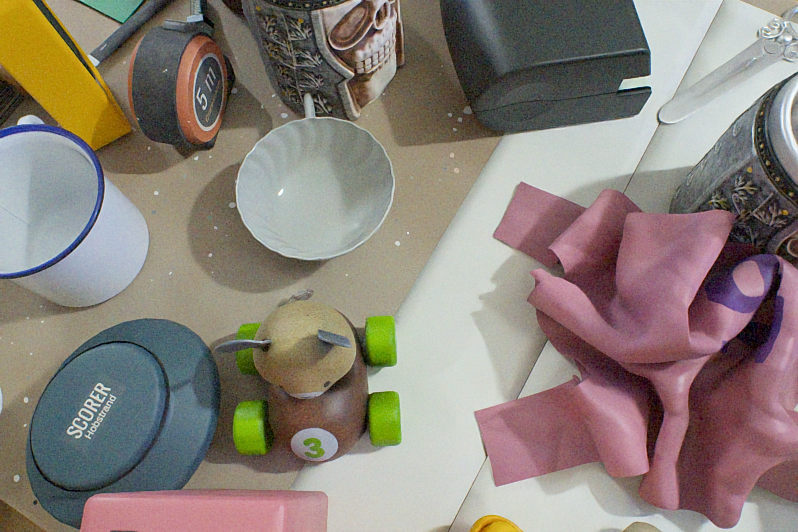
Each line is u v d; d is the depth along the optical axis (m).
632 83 0.399
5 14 0.303
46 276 0.330
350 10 0.344
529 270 0.392
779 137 0.289
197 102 0.379
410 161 0.418
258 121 0.430
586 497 0.348
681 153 0.417
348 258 0.397
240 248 0.400
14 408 0.370
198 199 0.412
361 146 0.387
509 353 0.375
